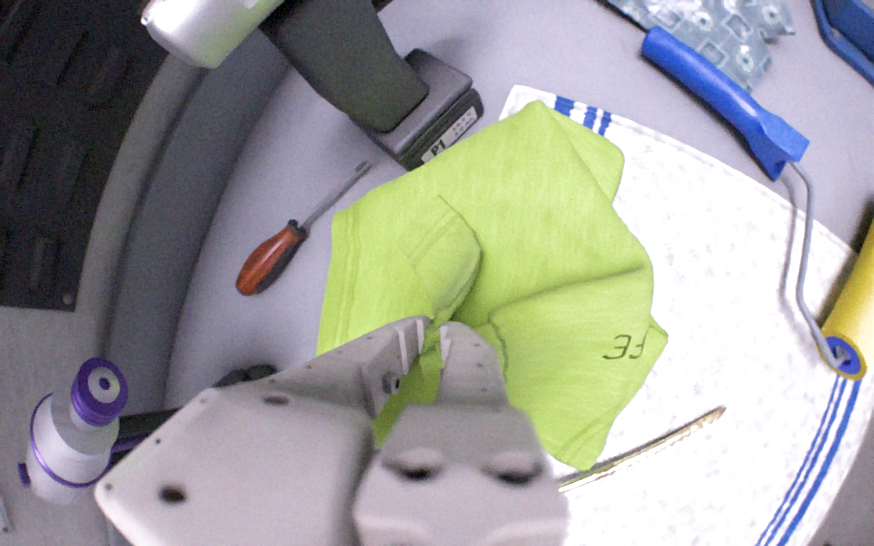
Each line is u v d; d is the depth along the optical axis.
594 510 0.195
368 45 0.141
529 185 0.192
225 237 0.294
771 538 0.149
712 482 0.174
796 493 0.149
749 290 0.180
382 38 0.142
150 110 0.203
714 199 0.191
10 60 0.063
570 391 0.186
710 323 0.187
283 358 0.265
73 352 0.201
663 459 0.187
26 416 0.148
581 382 0.181
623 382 0.176
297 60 0.125
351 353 0.086
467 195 0.208
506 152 0.198
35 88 0.095
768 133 0.155
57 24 0.084
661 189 0.201
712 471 0.175
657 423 0.191
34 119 0.106
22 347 0.144
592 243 0.186
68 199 0.156
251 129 0.300
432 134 0.216
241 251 0.286
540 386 0.183
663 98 0.207
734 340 0.181
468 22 0.251
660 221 0.201
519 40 0.238
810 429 0.153
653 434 0.191
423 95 0.198
